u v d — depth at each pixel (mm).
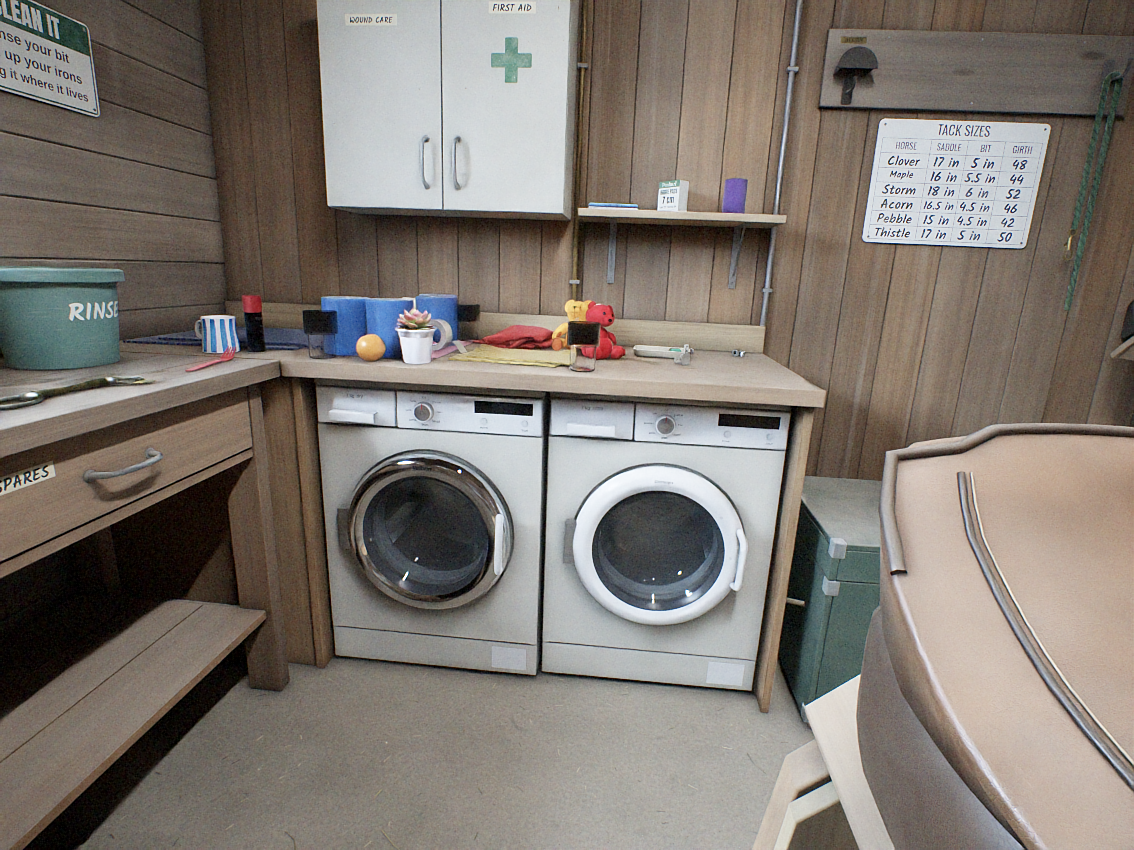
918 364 1928
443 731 1467
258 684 1576
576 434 1489
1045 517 306
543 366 1486
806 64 1742
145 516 1614
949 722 246
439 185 1707
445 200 1716
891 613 303
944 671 260
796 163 1812
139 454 1059
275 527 1584
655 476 1456
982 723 239
